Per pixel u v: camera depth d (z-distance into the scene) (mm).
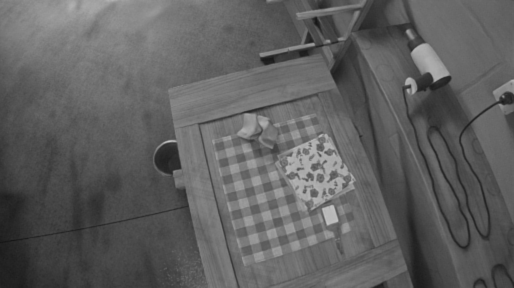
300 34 2097
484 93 645
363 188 874
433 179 652
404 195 1189
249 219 840
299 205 858
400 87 771
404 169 1155
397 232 1304
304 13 1071
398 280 741
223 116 983
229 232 823
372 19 1122
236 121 981
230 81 1043
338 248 791
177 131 957
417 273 1146
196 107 997
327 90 1030
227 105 1001
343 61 1519
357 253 790
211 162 918
